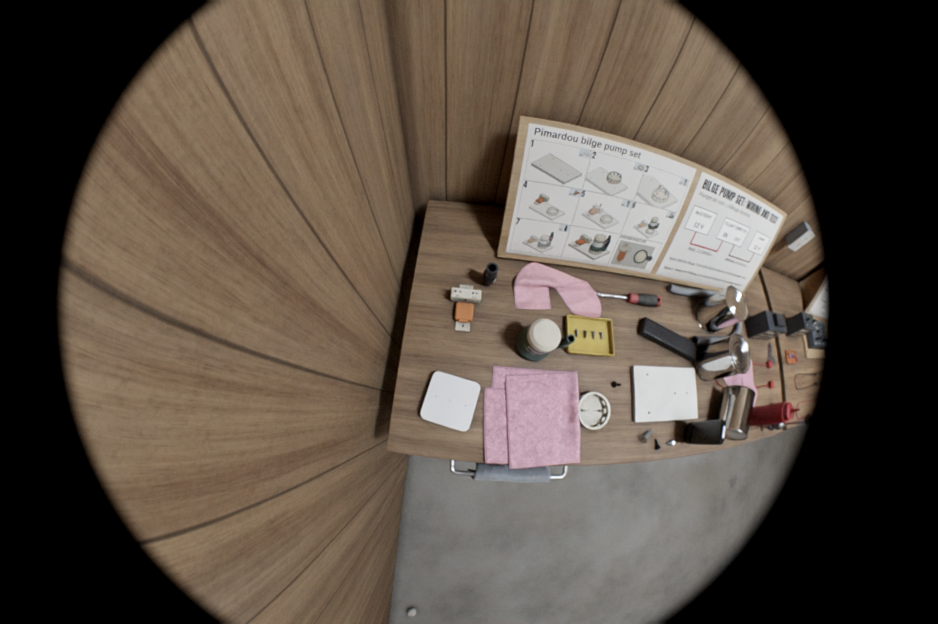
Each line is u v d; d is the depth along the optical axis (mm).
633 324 585
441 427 514
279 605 169
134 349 87
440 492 1188
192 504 111
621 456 475
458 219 699
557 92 404
